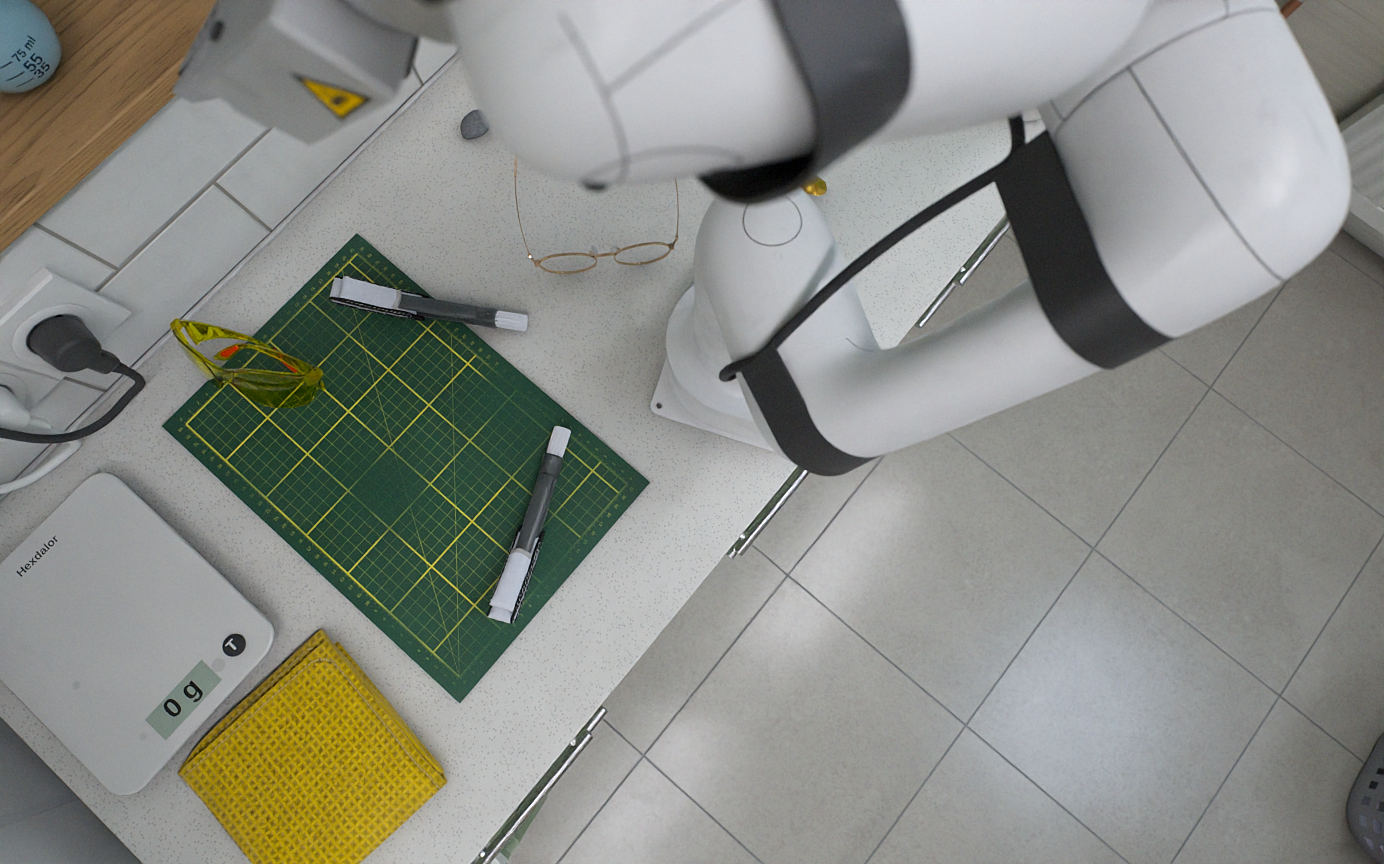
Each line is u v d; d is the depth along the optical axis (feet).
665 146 0.495
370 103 0.686
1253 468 5.202
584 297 2.265
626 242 2.301
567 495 2.138
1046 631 4.968
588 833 4.691
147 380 2.196
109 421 2.103
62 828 2.055
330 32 0.627
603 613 2.085
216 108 1.860
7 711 2.014
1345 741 4.859
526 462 2.155
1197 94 0.825
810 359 1.265
